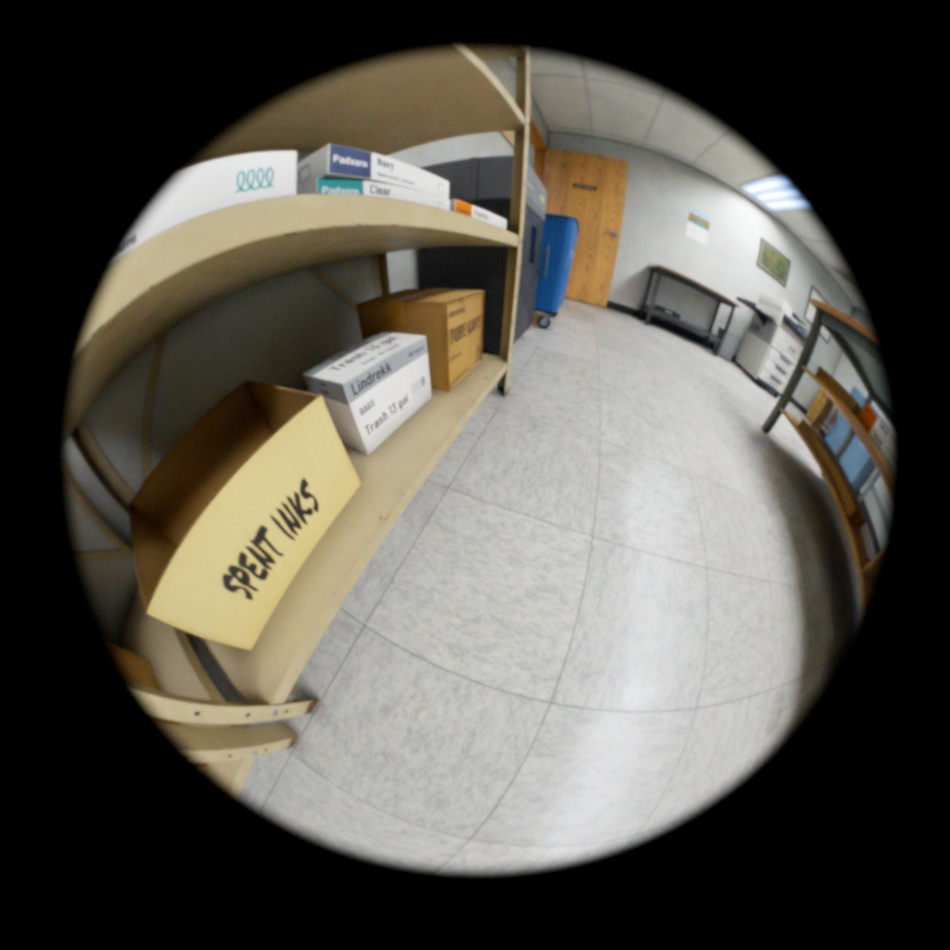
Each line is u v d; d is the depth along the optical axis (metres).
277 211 0.058
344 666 0.247
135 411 0.123
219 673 0.152
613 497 0.486
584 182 1.348
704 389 1.001
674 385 0.955
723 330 1.706
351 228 0.117
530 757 0.162
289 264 0.212
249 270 0.125
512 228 0.416
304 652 0.180
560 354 1.039
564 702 0.224
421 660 0.273
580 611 0.326
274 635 0.177
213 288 0.107
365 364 0.327
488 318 0.797
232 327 0.286
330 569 0.251
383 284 0.633
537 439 0.609
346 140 0.157
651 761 0.105
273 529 0.200
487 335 0.846
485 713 0.219
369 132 0.153
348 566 0.258
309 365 0.528
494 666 0.271
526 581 0.366
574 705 0.219
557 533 0.428
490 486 0.502
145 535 0.099
